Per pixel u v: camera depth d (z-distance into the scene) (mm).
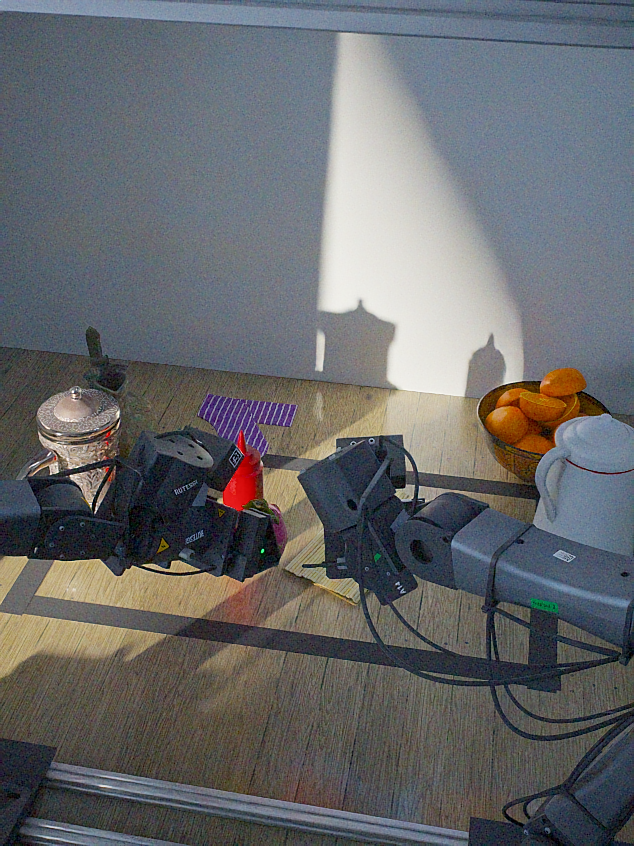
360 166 1617
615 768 824
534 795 901
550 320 1701
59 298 1854
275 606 1380
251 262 1744
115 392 1543
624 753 811
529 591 803
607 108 1501
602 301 1666
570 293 1669
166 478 981
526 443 1555
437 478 1616
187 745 1192
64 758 1175
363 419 1749
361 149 1602
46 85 1639
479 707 1243
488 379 1783
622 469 1306
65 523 940
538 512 1419
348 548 946
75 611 1368
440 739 1203
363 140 1594
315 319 1781
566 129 1528
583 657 1311
